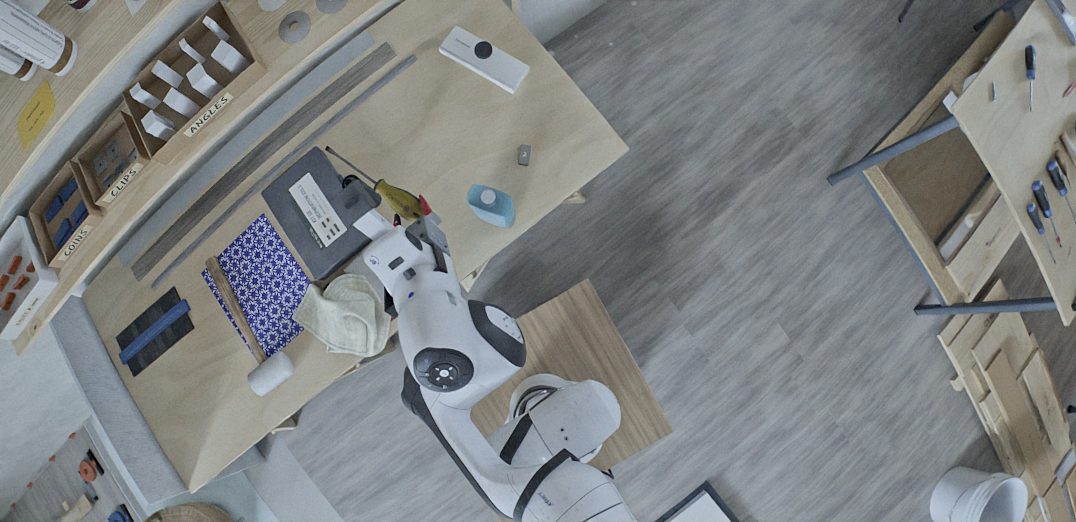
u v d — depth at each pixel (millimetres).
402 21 1296
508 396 1279
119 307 1214
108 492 1850
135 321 1200
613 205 2006
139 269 1220
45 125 558
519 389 1258
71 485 1846
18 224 821
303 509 1873
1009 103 1183
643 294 1971
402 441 1909
